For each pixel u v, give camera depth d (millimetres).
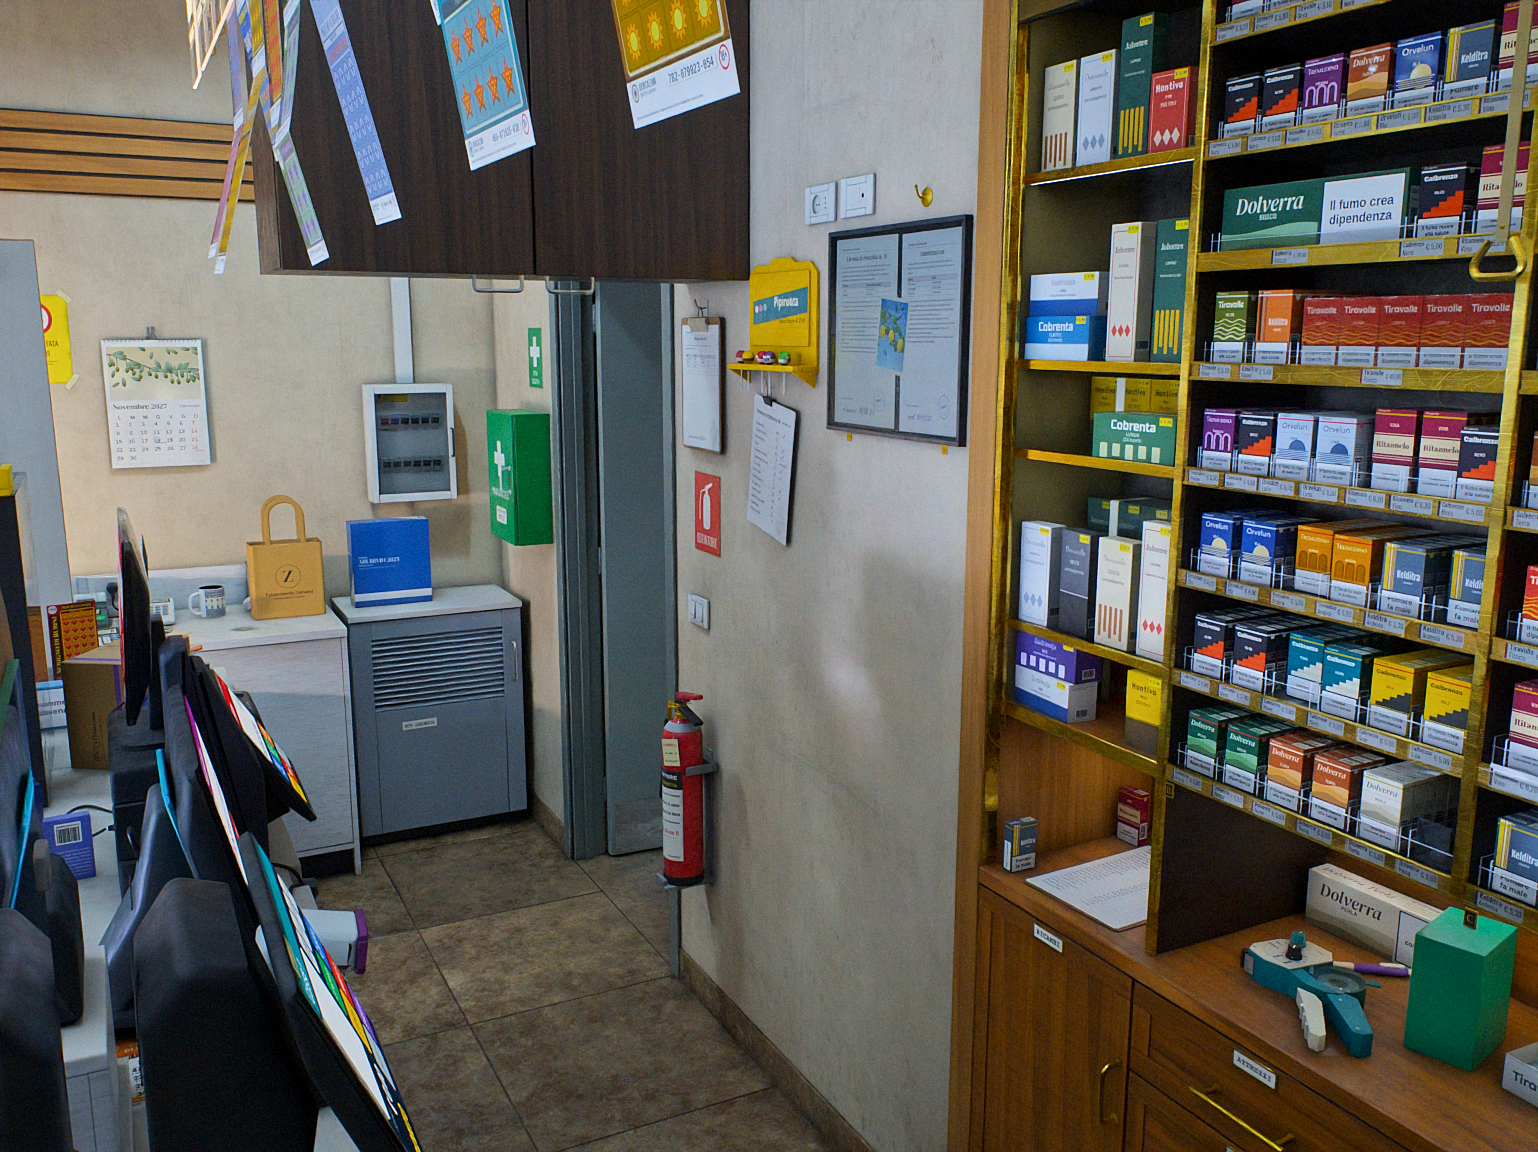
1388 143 1600
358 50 2431
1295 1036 1710
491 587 4859
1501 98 1348
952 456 2257
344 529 4650
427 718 4535
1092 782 2350
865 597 2560
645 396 4223
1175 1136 1878
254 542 4301
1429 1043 1661
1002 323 2076
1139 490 2224
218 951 939
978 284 2117
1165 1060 1884
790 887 2969
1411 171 1478
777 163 2731
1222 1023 1768
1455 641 1447
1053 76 2008
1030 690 2165
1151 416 1855
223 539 4466
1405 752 1516
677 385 3303
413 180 2517
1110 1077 1992
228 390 4394
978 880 2264
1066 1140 2108
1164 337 1842
